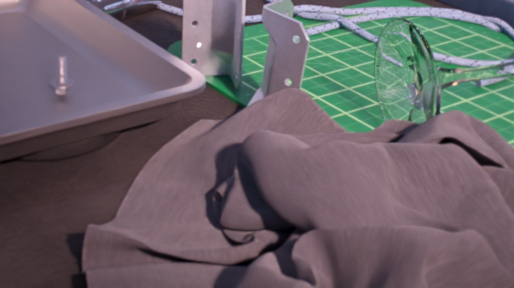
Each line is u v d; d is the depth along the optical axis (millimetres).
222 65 536
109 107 417
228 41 522
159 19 638
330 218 327
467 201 354
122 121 434
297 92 449
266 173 357
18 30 568
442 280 302
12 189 401
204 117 486
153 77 485
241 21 497
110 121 428
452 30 648
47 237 366
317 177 343
